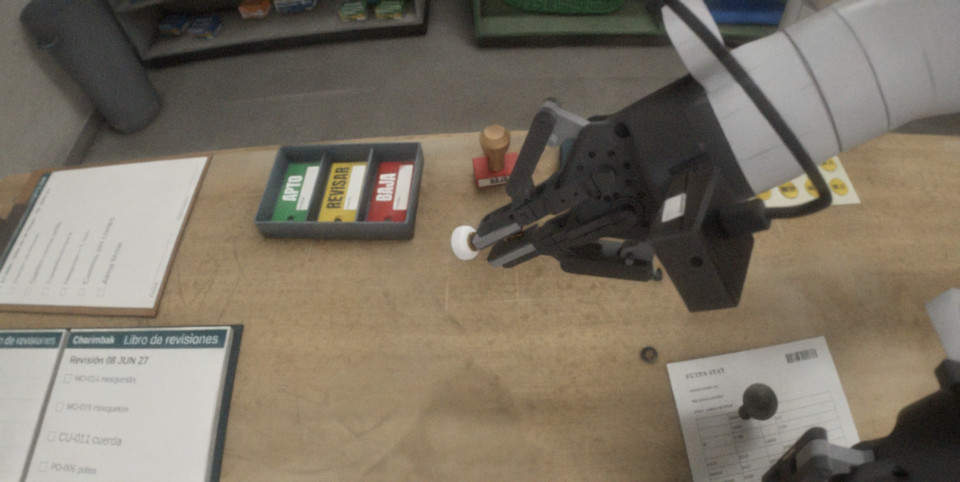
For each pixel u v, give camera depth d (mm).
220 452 428
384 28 2145
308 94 2022
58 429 430
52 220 587
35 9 1585
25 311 517
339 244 541
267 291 517
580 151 285
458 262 521
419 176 565
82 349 476
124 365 465
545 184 324
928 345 435
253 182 596
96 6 1592
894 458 205
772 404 379
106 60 1713
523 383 453
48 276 540
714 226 188
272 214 564
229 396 456
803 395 423
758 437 408
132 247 553
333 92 2015
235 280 526
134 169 620
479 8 2019
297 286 518
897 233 505
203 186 599
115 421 434
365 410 448
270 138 1905
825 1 467
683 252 189
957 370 165
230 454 430
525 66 2021
